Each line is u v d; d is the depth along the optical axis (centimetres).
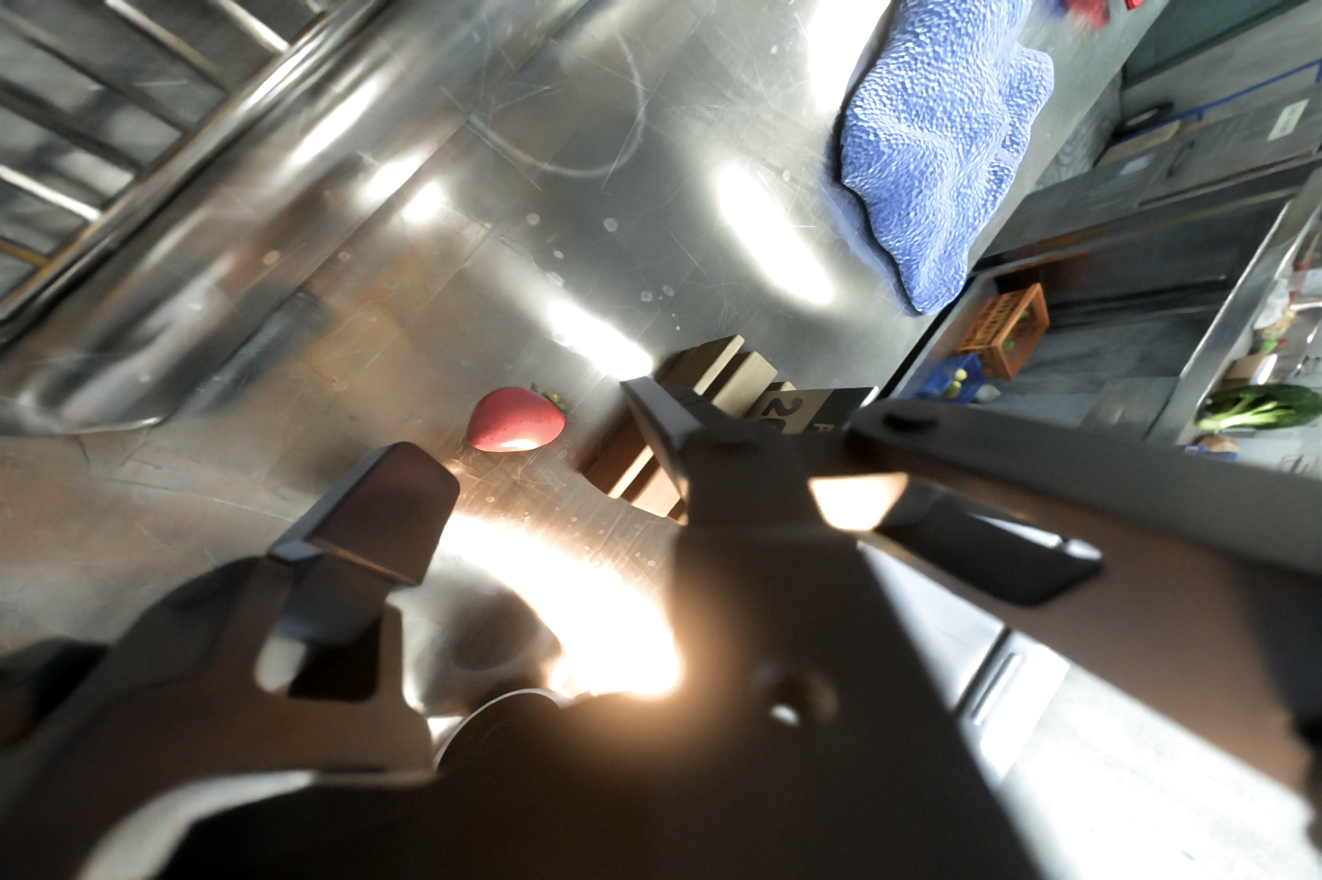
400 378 8.8
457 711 12.1
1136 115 196.1
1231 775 75.8
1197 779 78.0
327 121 5.6
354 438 8.7
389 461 6.5
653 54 9.5
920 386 142.4
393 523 5.8
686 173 10.8
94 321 5.1
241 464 7.9
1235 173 98.2
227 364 7.4
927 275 16.9
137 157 5.9
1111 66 21.3
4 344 5.8
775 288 13.7
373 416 8.8
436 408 9.4
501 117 8.4
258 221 5.7
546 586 12.4
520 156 8.8
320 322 7.9
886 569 96.9
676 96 10.1
